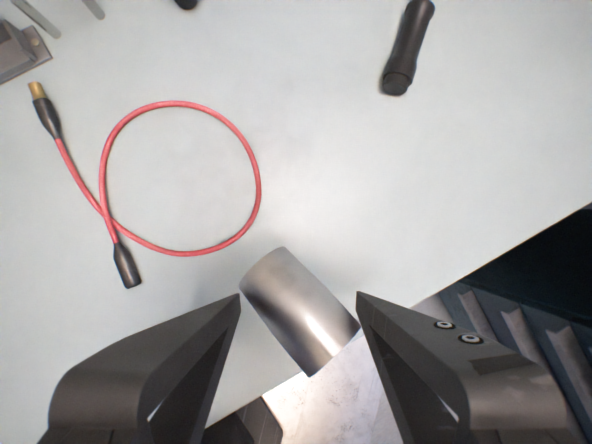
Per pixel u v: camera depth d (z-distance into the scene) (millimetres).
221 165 260
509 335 859
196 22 254
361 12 265
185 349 87
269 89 261
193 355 92
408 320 99
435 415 95
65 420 65
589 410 652
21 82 246
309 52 262
